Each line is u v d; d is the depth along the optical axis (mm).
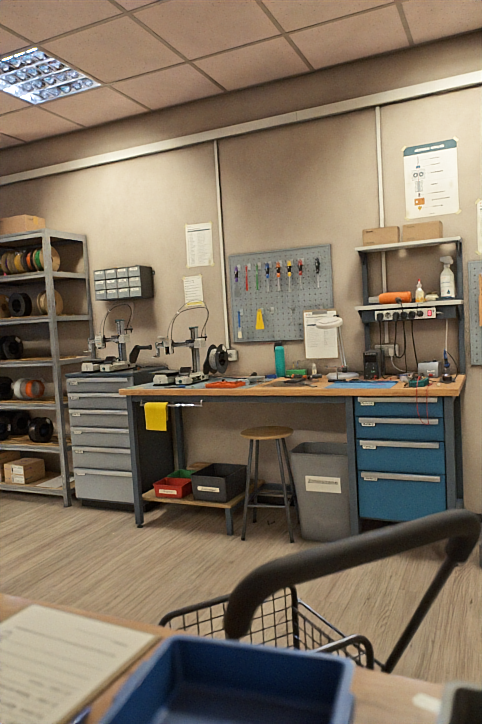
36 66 3337
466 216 3221
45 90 3584
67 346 4534
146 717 529
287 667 559
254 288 3793
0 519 3907
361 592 2585
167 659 581
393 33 3091
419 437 2819
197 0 2666
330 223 3553
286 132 3619
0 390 4378
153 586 2766
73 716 556
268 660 566
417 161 3303
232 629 712
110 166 4207
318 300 3615
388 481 2904
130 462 3823
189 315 4038
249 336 3840
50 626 725
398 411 2851
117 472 3845
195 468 3874
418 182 3311
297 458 3175
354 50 3263
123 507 3945
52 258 4132
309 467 3153
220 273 3905
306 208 3609
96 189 4279
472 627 2250
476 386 3280
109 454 3892
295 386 3128
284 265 3689
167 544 3286
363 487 2962
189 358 4070
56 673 625
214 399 3277
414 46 3248
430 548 3019
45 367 4652
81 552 3242
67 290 4483
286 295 3702
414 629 1010
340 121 3470
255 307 3802
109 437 3879
